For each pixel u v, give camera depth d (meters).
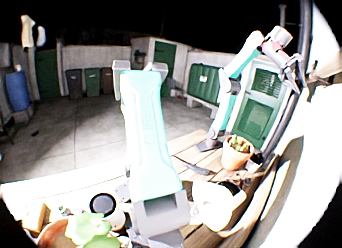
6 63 1.178
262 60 1.689
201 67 3.117
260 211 0.210
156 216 0.107
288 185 0.182
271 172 0.345
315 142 0.149
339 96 0.087
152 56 3.533
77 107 2.868
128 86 0.161
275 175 0.344
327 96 0.142
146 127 0.147
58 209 0.216
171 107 3.624
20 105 1.564
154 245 0.106
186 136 0.773
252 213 0.222
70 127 1.978
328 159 0.080
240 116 2.298
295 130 0.380
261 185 0.364
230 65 0.483
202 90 3.246
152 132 0.146
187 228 0.274
